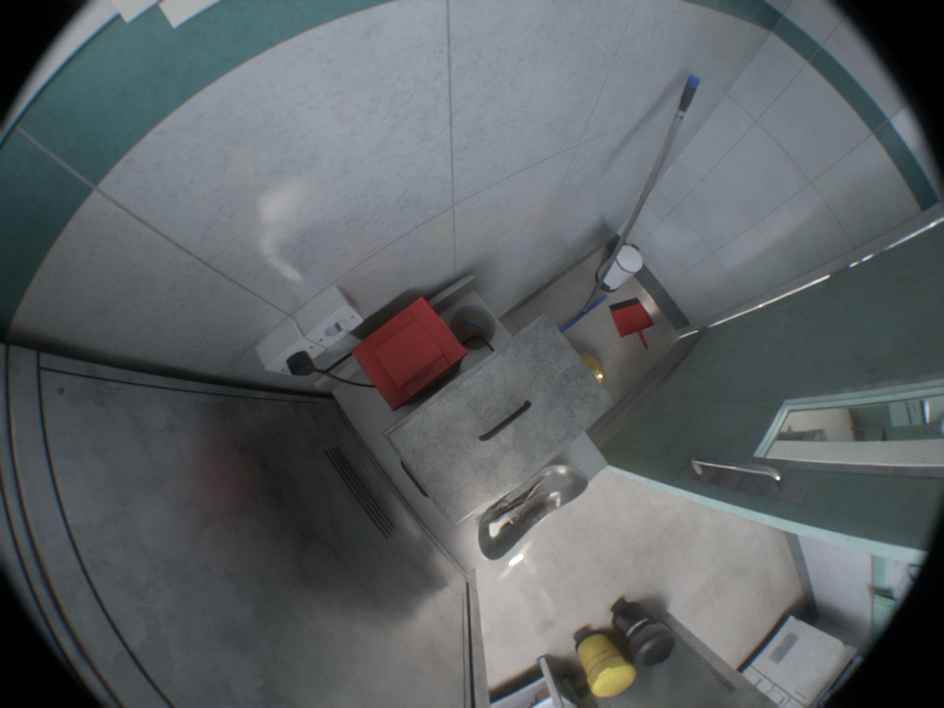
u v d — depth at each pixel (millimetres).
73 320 127
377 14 127
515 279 1046
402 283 537
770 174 636
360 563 370
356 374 706
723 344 1048
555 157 460
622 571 1312
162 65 72
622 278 1514
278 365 397
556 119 359
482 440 416
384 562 426
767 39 319
